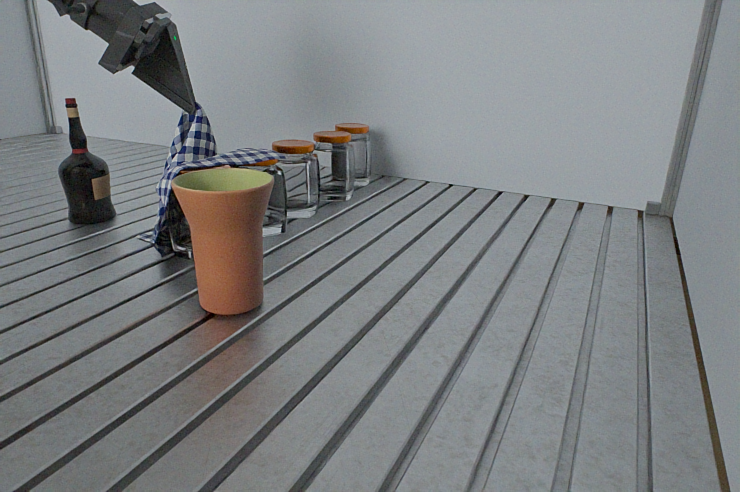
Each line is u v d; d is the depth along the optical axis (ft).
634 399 1.298
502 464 1.083
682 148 2.657
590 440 1.157
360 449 1.112
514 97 2.968
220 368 1.371
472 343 1.602
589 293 1.863
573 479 1.049
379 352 1.467
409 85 3.198
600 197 2.941
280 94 3.589
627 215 2.774
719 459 3.956
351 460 1.082
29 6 4.231
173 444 1.145
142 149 4.028
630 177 2.846
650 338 1.580
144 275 1.893
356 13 3.196
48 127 4.598
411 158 3.338
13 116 4.336
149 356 1.451
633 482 1.045
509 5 2.832
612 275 2.020
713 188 1.800
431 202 2.889
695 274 1.831
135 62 2.057
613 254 2.231
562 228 2.537
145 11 1.909
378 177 3.413
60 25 4.241
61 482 1.001
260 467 1.056
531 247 2.280
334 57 3.343
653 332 1.615
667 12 2.548
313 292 1.806
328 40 3.325
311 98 3.501
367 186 3.172
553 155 2.977
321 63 3.393
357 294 1.802
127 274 1.907
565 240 2.440
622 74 2.711
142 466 1.070
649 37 2.612
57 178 3.142
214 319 1.611
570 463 1.145
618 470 1.075
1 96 4.222
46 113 4.537
